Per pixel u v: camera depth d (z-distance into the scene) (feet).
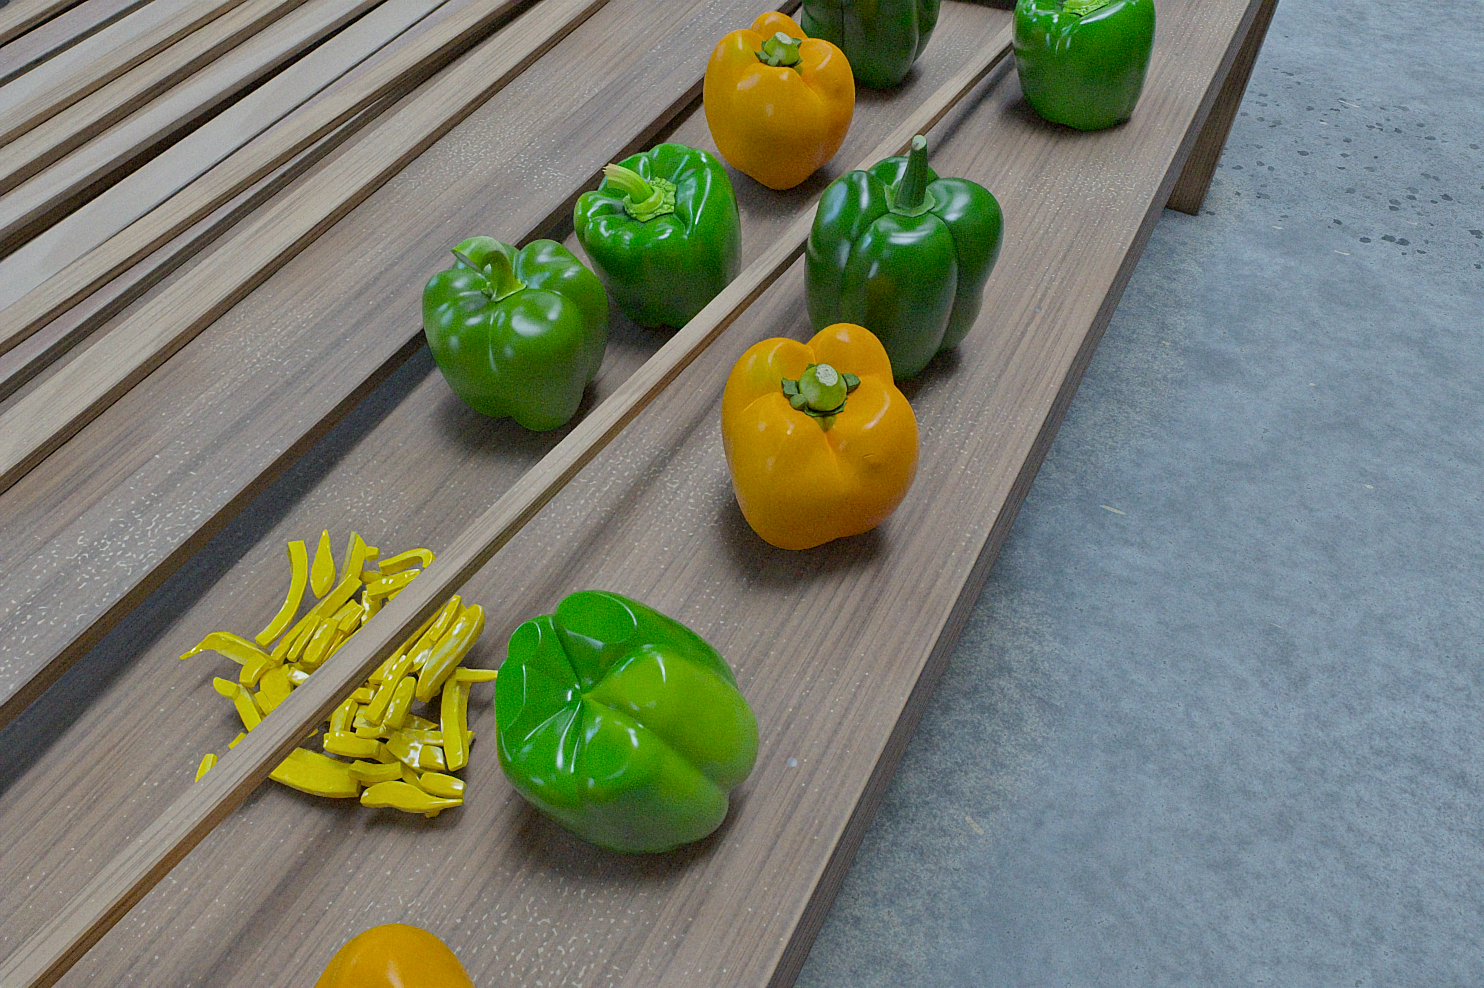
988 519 1.722
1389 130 7.025
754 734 1.337
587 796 1.210
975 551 1.682
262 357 1.976
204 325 2.019
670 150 1.912
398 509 1.748
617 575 1.662
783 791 1.438
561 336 1.657
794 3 2.729
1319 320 5.891
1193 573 4.850
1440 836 4.081
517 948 1.315
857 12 2.338
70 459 1.824
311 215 2.188
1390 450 5.296
